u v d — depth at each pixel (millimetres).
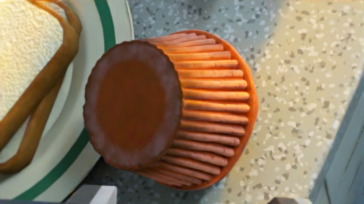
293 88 309
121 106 255
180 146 243
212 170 266
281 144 302
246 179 302
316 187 305
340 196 747
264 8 327
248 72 267
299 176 295
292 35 318
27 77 307
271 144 304
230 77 261
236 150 266
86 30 336
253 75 317
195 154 254
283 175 297
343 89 302
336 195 690
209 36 278
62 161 313
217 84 253
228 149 264
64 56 309
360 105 565
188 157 254
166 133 241
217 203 302
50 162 316
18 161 311
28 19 318
